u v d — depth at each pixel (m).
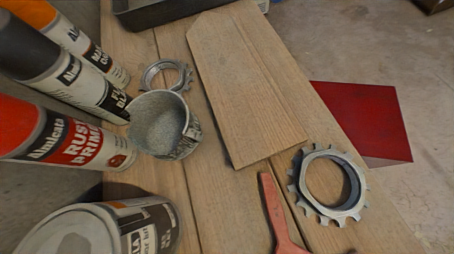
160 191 0.271
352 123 0.693
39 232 0.145
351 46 1.367
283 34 1.486
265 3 1.462
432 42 1.314
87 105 0.247
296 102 0.315
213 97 0.313
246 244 0.233
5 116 0.141
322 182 0.256
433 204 0.890
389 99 0.722
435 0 1.335
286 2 1.658
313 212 0.235
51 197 0.222
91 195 0.276
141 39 0.424
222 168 0.278
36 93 0.252
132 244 0.150
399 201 0.909
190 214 0.254
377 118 0.693
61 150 0.184
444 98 1.122
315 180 0.258
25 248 0.141
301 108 0.309
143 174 0.284
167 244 0.204
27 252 0.140
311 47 1.398
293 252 0.214
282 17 1.576
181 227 0.244
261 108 0.295
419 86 1.172
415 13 1.453
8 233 0.175
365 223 0.231
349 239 0.225
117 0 0.424
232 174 0.273
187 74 0.356
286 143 0.266
